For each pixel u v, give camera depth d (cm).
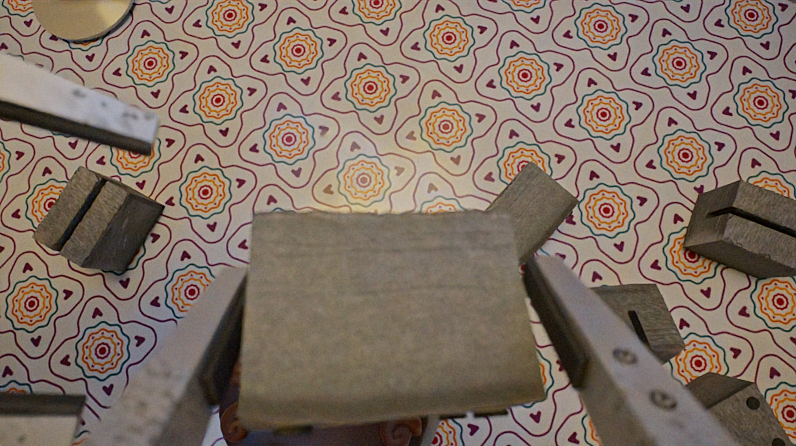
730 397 27.0
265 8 37.9
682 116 35.1
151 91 36.8
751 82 35.5
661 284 32.9
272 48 37.2
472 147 35.2
